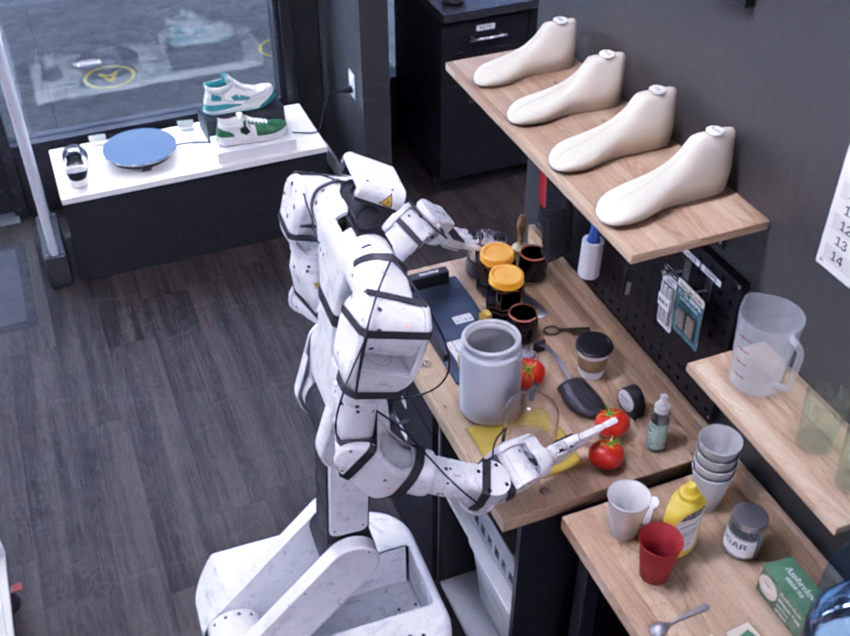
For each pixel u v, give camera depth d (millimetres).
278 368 3911
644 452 2343
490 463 2060
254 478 3485
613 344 2633
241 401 3774
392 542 2801
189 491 3444
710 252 2158
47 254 4224
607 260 2577
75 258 4472
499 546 2520
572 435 2205
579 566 2287
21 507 3398
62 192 4105
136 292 4282
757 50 1880
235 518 3353
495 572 2574
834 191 1781
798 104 1813
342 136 4737
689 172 1965
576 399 2436
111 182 4160
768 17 1831
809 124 1799
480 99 2358
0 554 3051
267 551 2598
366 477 1952
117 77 5807
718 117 2039
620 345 2597
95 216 4180
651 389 2503
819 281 1876
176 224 4341
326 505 2360
